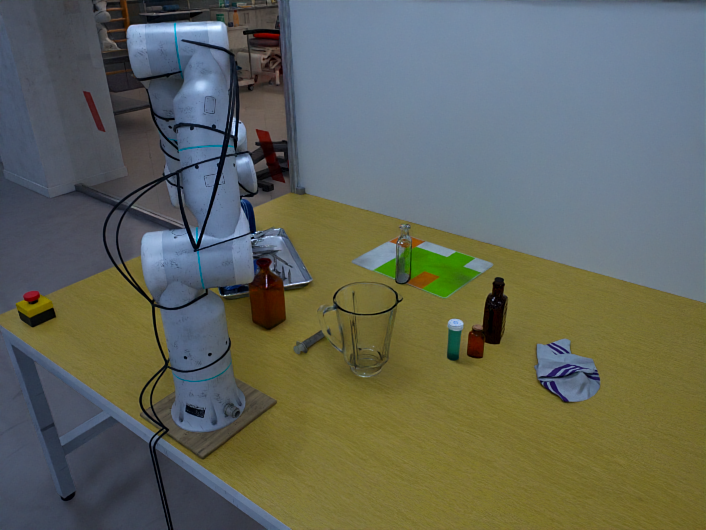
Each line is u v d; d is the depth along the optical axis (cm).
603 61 160.2
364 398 133.2
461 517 104.6
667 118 155.9
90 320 163.8
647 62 153.9
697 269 165.6
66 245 375.3
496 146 188.8
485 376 139.6
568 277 182.0
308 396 134.1
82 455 215.2
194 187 108.3
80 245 375.0
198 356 116.4
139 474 206.9
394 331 157.0
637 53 154.5
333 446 120.3
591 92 165.1
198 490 200.3
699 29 144.3
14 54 404.8
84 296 175.6
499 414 128.0
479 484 111.1
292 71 228.7
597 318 161.3
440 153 202.5
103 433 225.2
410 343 152.0
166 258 106.8
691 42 146.3
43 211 427.2
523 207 191.1
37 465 211.3
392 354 147.9
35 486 202.8
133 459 213.2
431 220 215.5
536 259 193.1
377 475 113.4
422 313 164.7
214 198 99.2
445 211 210.3
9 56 407.9
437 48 188.5
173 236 108.9
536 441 120.7
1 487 202.6
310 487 111.0
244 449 119.8
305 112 233.3
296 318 163.3
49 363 149.1
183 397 122.0
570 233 184.6
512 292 174.4
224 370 121.8
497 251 198.7
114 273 188.3
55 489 201.5
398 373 141.1
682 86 151.1
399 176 216.9
